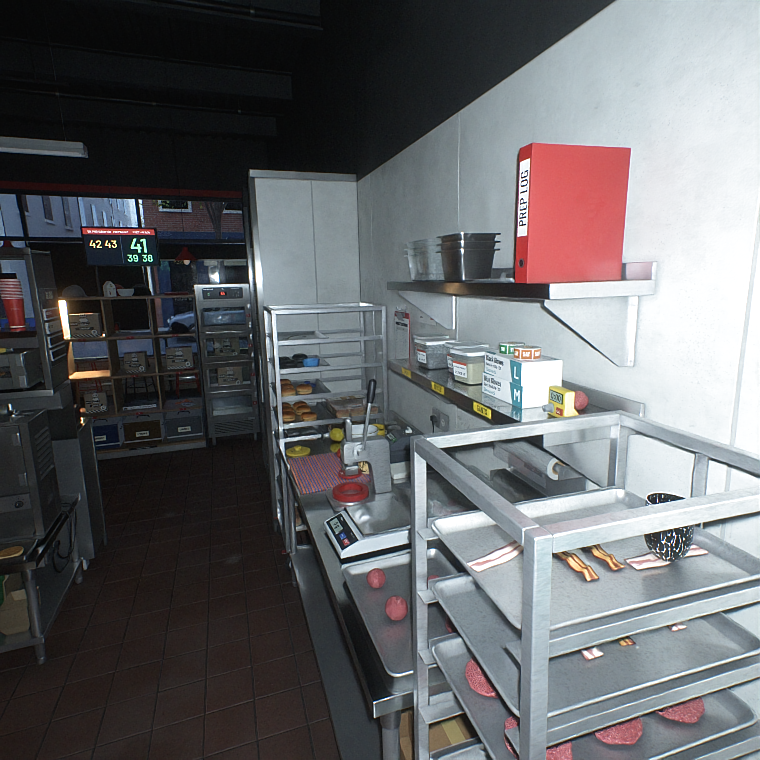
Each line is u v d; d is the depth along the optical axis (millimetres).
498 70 1699
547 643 625
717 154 1005
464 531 975
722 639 877
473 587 1014
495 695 916
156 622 2743
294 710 2172
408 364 2030
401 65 2497
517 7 1579
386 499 1904
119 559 3363
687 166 1067
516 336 1715
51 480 2675
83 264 7713
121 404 5391
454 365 1679
